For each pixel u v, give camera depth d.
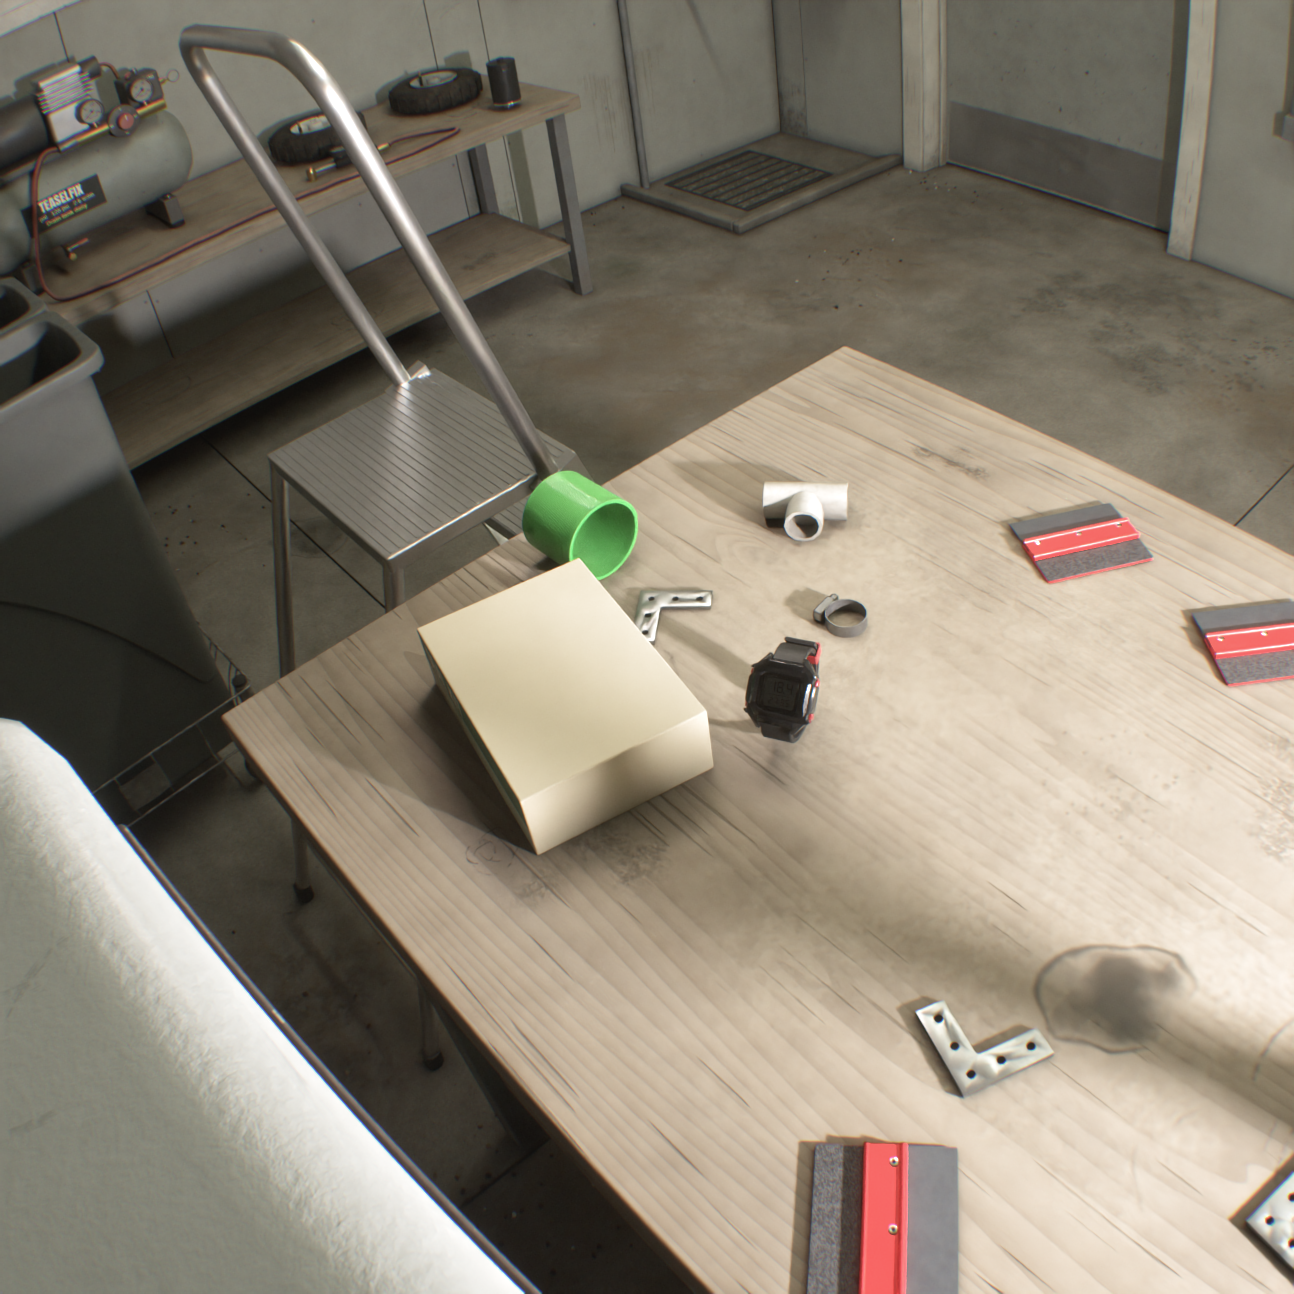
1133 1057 0.606
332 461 1.296
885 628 0.881
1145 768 0.754
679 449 1.088
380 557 1.161
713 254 3.347
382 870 0.766
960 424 1.070
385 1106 1.529
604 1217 1.387
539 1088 0.639
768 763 0.798
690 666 0.875
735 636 0.894
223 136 2.775
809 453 1.061
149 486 2.786
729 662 0.874
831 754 0.797
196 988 0.112
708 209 3.512
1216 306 2.871
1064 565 0.905
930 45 3.389
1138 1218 0.538
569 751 0.746
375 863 0.771
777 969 0.680
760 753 0.805
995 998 0.647
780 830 0.755
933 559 0.934
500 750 0.754
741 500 1.019
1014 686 0.823
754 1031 0.652
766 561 0.955
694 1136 0.609
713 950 0.695
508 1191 1.424
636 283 3.256
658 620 0.912
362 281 3.138
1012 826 0.734
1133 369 2.669
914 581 0.917
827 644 0.876
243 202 2.553
